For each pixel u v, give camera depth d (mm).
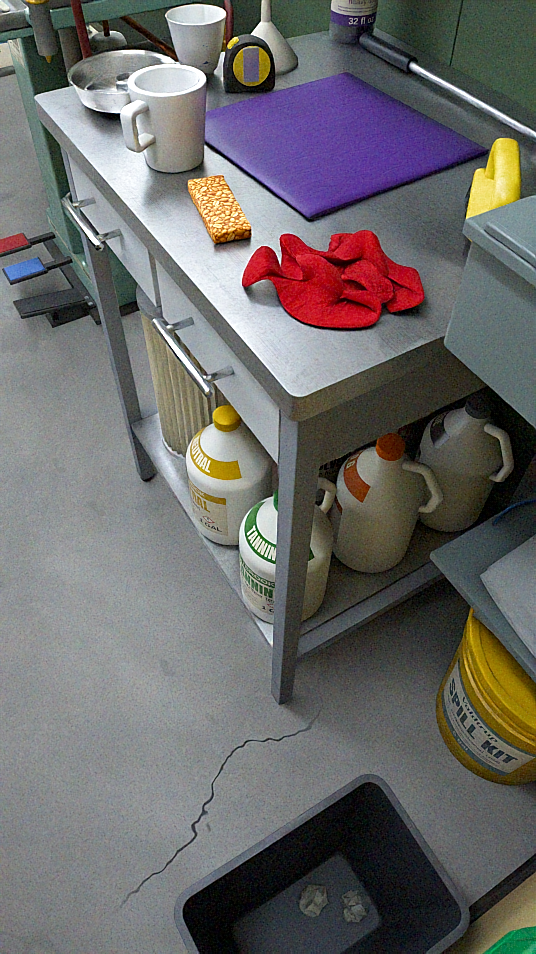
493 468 1135
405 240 705
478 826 1162
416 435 1310
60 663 1341
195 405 1245
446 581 1465
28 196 2426
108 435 1714
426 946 778
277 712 1286
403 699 1304
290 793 1196
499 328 515
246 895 981
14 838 1142
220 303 636
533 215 485
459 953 835
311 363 586
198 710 1287
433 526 1272
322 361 588
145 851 1134
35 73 1551
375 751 1242
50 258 2186
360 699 1303
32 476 1631
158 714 1281
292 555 821
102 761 1226
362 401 673
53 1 1113
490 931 833
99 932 1058
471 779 1212
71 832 1150
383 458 1040
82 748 1240
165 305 838
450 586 1457
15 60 1605
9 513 1564
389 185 765
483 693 985
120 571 1473
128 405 1403
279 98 902
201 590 1446
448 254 690
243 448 1097
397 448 1030
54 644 1366
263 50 887
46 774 1210
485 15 911
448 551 926
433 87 949
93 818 1165
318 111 884
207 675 1330
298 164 792
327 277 621
